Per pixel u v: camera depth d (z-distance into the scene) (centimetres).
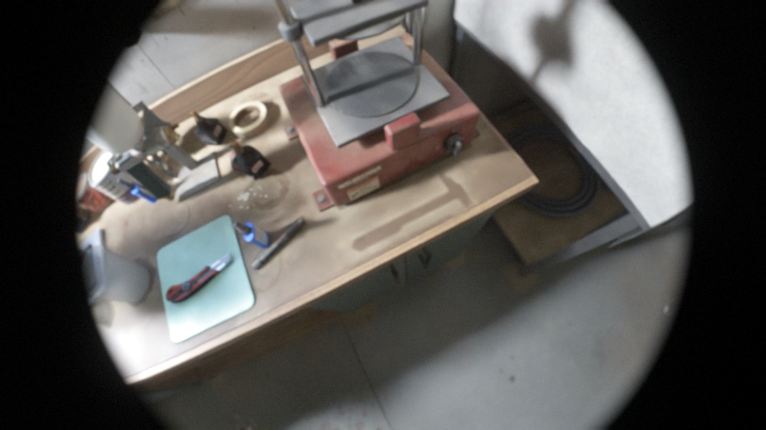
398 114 47.5
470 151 60.8
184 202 62.3
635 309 122.4
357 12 35.2
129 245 59.3
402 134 45.2
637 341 116.3
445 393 118.3
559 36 55.2
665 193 47.9
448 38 94.7
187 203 62.1
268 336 123.8
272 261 54.9
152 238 59.4
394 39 55.4
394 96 48.6
